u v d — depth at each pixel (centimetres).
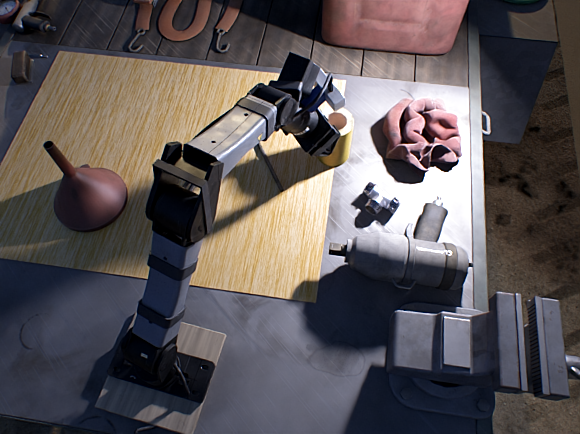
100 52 128.8
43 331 94.1
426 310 93.1
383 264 90.6
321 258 100.2
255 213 105.4
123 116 118.4
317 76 90.7
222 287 97.6
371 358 90.8
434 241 96.1
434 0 111.5
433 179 108.9
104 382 89.5
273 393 88.2
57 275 99.5
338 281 98.0
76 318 95.2
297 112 84.6
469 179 108.8
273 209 105.8
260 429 85.4
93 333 93.8
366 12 116.7
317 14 134.5
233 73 124.4
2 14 133.3
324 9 119.9
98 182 101.2
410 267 90.4
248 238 102.6
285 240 102.3
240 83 122.8
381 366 90.1
